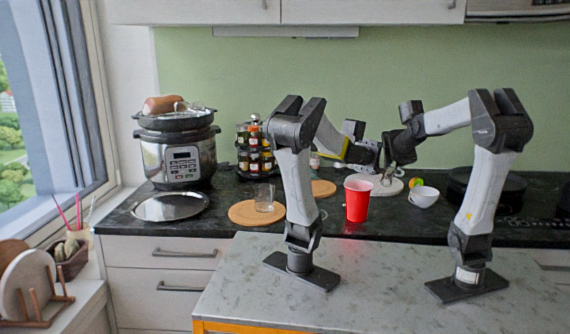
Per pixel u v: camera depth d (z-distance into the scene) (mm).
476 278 843
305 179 828
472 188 809
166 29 1601
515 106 742
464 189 1240
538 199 1398
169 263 1242
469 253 857
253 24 1329
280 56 1609
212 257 1180
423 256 1011
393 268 957
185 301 1290
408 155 1132
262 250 1035
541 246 1118
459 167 1597
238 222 1204
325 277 902
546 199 1398
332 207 1327
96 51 1796
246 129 1551
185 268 1245
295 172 796
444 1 1205
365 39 1566
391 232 1156
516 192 1362
